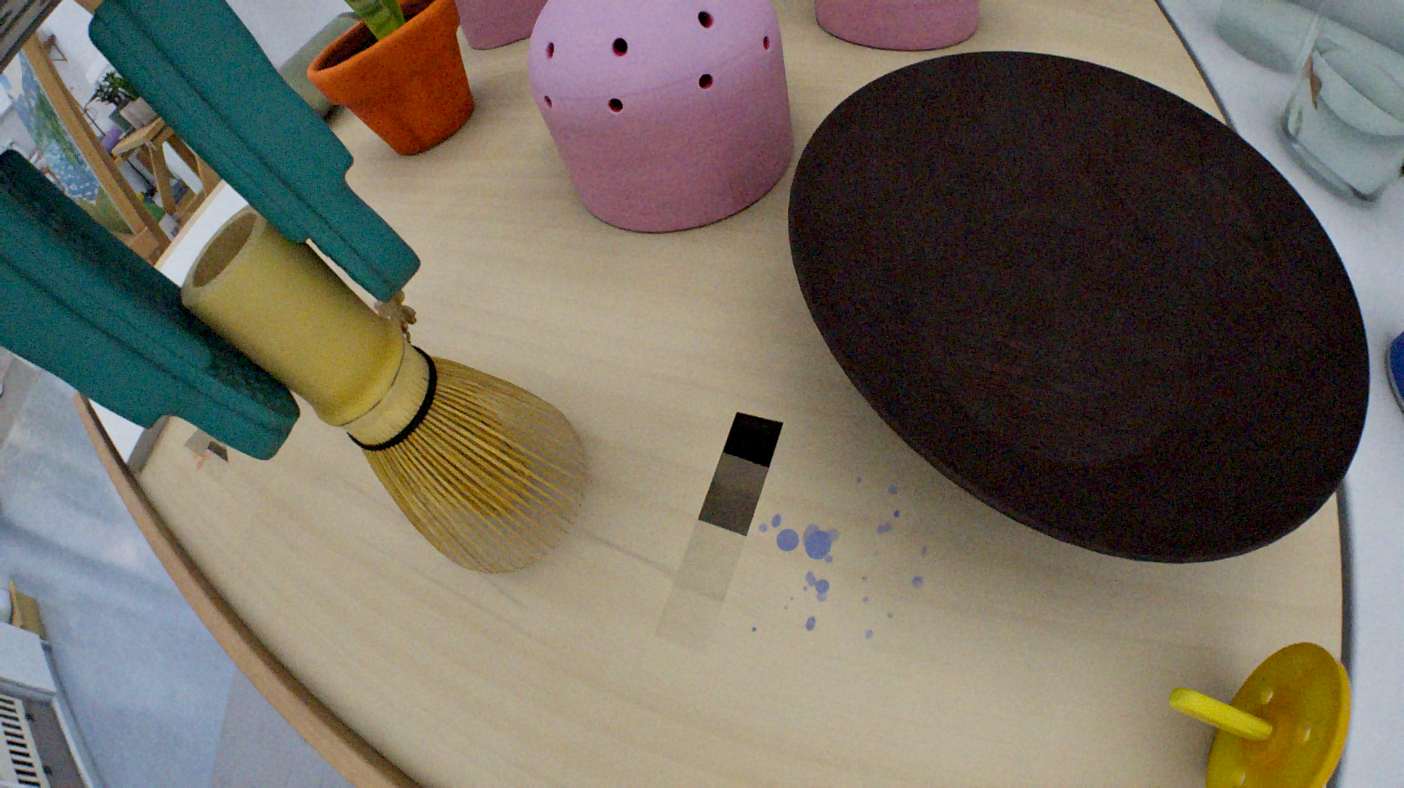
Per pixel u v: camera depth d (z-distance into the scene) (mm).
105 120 1432
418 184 281
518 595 148
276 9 740
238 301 71
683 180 192
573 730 125
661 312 194
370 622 150
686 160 185
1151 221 159
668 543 150
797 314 182
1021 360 155
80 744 744
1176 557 75
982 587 125
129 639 955
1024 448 140
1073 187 175
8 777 393
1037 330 159
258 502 185
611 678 132
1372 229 143
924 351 163
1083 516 104
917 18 242
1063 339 155
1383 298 126
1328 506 102
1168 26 251
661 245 212
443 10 248
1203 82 215
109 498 1280
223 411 70
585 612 143
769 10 173
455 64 279
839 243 156
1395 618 73
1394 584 79
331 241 76
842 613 130
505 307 212
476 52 377
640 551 150
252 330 76
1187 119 139
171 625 966
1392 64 205
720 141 183
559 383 186
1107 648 108
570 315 202
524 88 316
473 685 135
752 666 127
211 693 852
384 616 151
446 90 280
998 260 176
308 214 71
